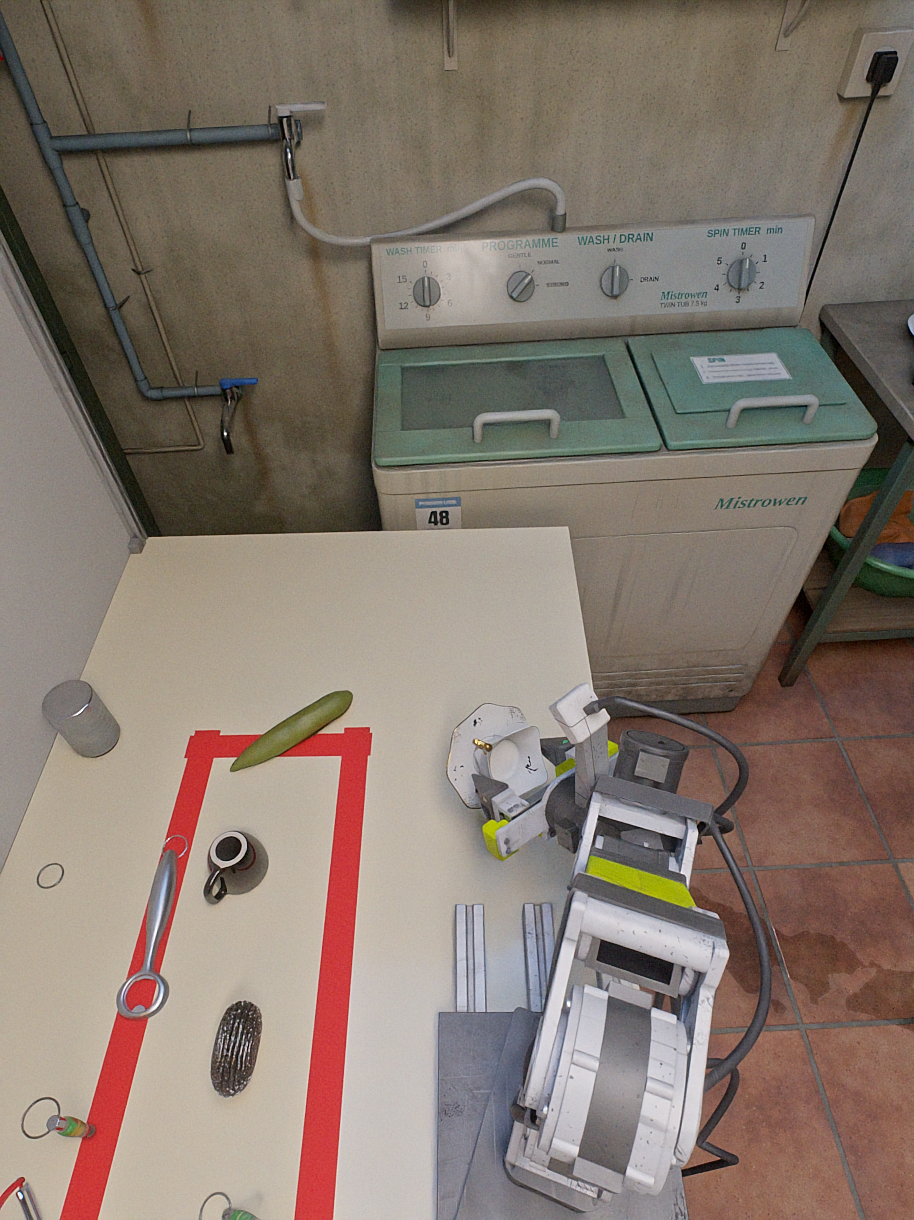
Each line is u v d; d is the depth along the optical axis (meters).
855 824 1.562
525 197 1.318
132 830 0.850
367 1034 0.703
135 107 1.191
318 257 1.384
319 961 0.748
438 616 1.046
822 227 1.379
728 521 1.225
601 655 1.497
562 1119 0.326
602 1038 0.338
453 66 1.162
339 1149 0.645
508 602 1.058
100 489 1.065
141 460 1.727
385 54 1.150
